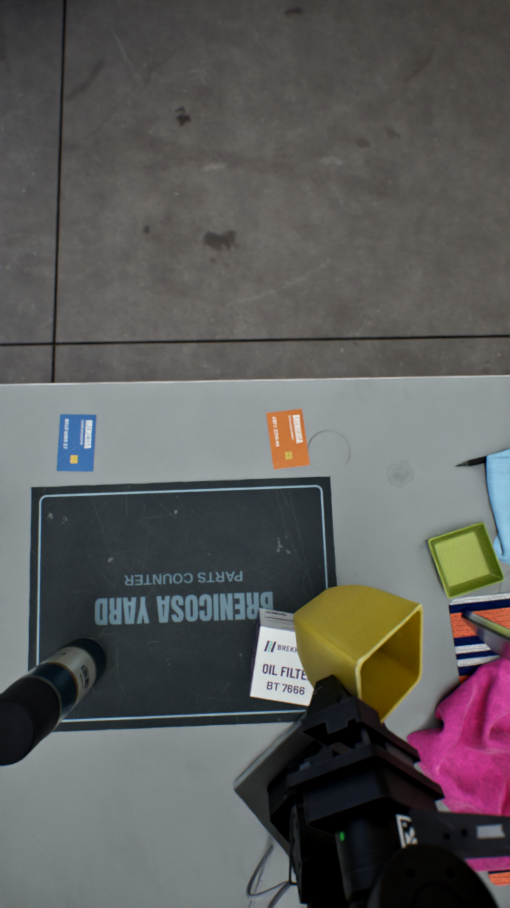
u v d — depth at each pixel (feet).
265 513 2.133
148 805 1.994
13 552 2.117
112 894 1.953
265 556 2.111
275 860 1.971
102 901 1.949
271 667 1.741
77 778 2.005
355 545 2.128
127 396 2.205
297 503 2.140
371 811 0.924
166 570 2.101
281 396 2.209
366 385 2.217
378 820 0.910
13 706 1.394
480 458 2.150
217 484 2.148
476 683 2.014
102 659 1.994
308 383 2.217
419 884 0.699
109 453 2.172
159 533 2.120
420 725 2.038
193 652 2.060
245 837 1.981
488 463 2.117
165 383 2.213
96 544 2.113
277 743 1.983
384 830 0.896
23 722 1.388
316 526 2.128
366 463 2.173
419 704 2.048
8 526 2.130
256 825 1.987
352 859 0.890
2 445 2.174
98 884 1.957
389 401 2.208
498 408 2.207
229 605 2.084
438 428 2.194
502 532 2.082
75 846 1.974
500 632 1.758
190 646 2.063
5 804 1.992
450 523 2.142
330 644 1.130
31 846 1.973
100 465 2.165
